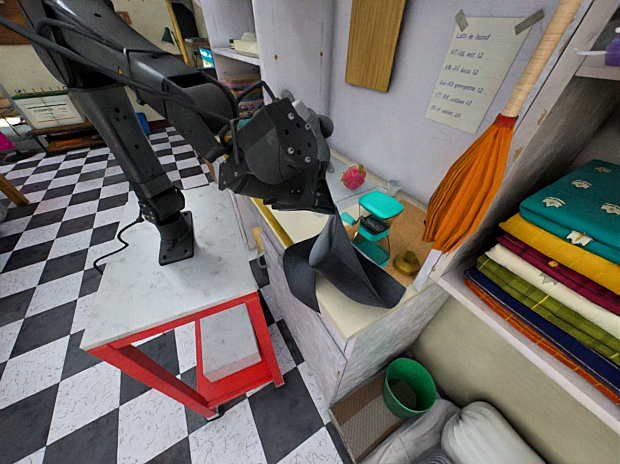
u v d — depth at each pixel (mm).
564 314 289
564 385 311
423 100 632
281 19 736
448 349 887
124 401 988
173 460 851
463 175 281
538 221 287
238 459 851
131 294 460
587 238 252
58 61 302
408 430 845
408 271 518
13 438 903
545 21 398
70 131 3213
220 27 1276
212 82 271
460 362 855
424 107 636
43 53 308
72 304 1343
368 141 869
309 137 245
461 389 899
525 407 687
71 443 890
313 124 829
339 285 394
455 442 711
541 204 286
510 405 730
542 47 194
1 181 1951
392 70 682
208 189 758
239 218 1446
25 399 998
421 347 1031
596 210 269
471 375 830
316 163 318
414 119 674
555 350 322
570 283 279
